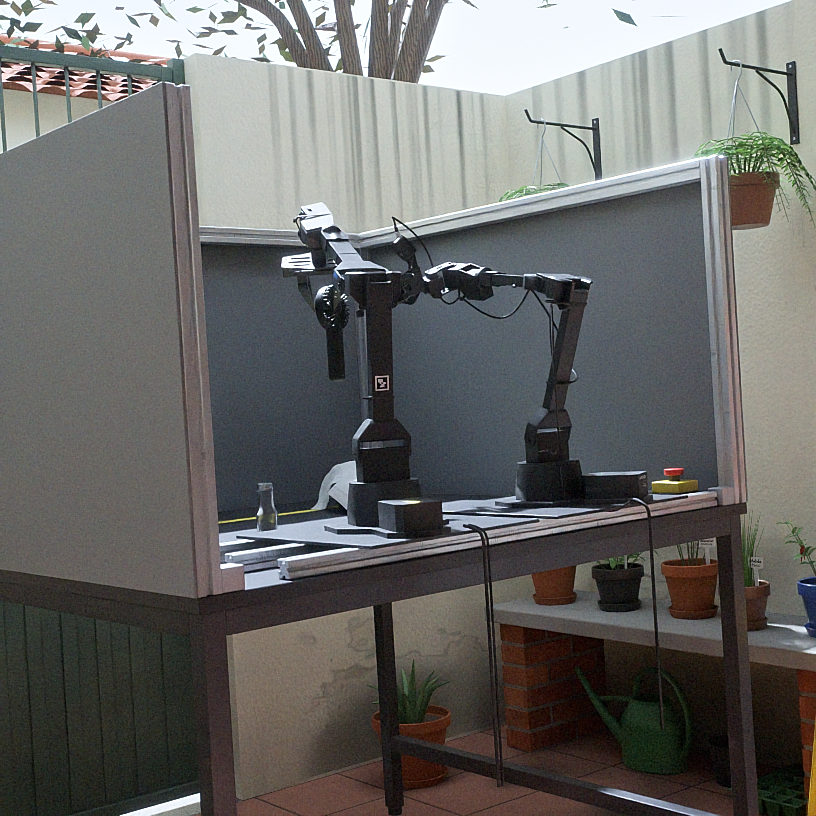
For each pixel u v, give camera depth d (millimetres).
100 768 3536
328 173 3978
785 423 3636
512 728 4073
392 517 2044
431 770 3745
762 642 3292
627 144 4039
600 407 2916
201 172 3706
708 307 2630
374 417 2190
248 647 3743
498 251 3138
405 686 3868
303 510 3085
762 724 3756
